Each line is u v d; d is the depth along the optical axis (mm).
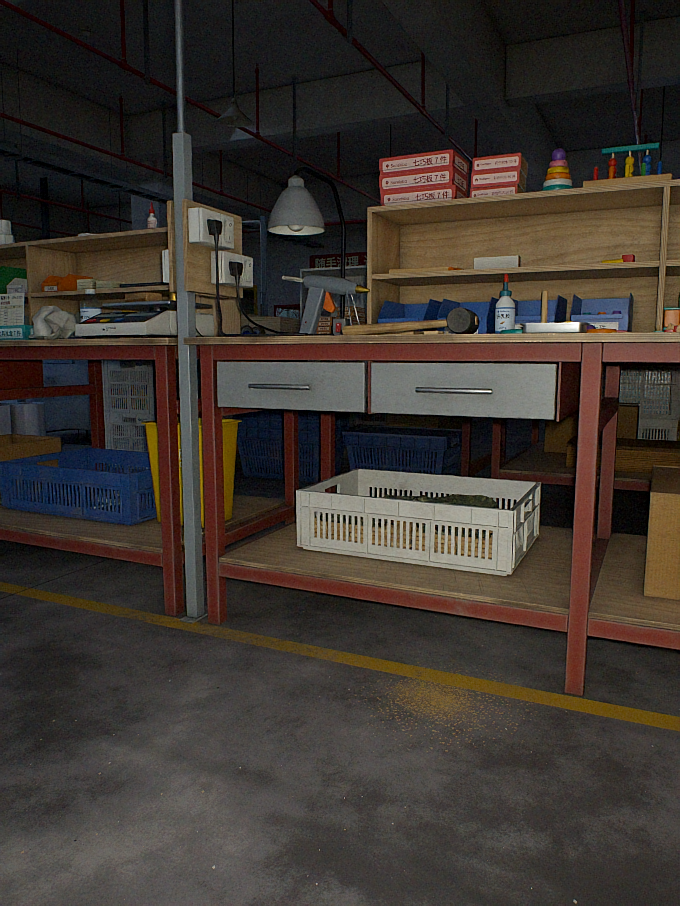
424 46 5464
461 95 6509
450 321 1480
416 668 1621
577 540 1448
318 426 3893
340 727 1364
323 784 1180
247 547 1953
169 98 8454
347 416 4194
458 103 7245
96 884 950
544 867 984
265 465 4108
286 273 14164
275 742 1310
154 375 4301
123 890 940
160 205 9680
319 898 928
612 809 1111
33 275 2719
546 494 3650
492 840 1041
